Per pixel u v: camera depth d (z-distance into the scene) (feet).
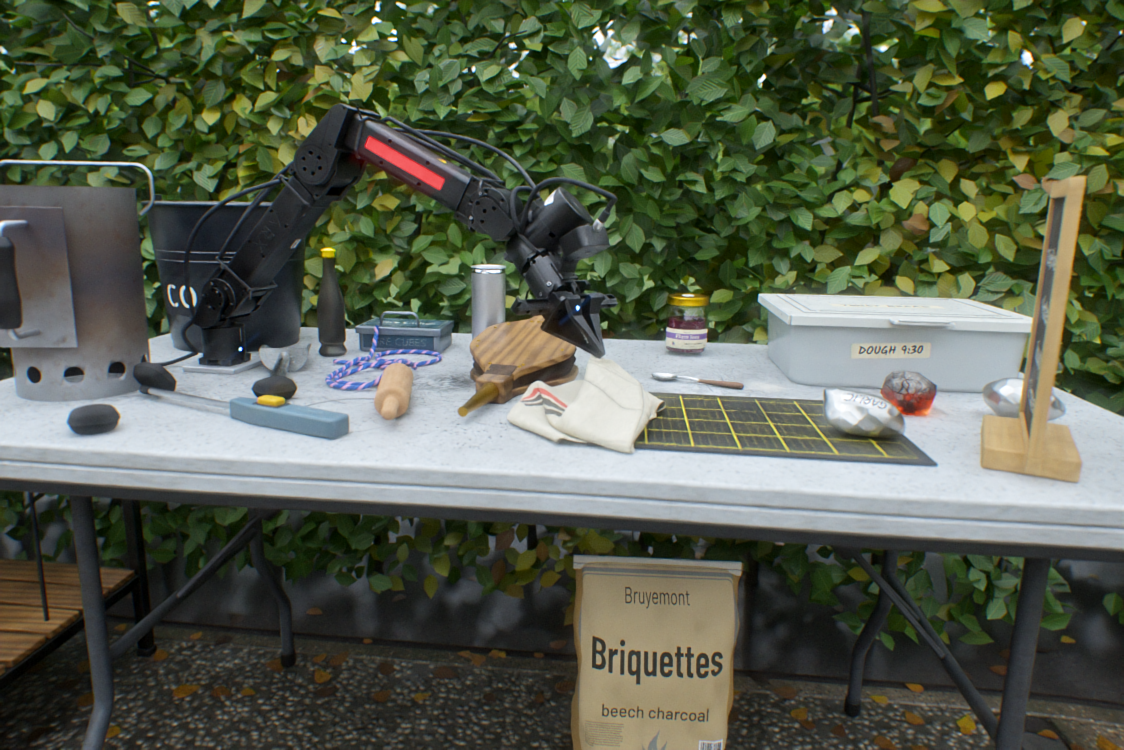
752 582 6.422
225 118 5.246
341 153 3.294
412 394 3.272
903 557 5.062
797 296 4.105
